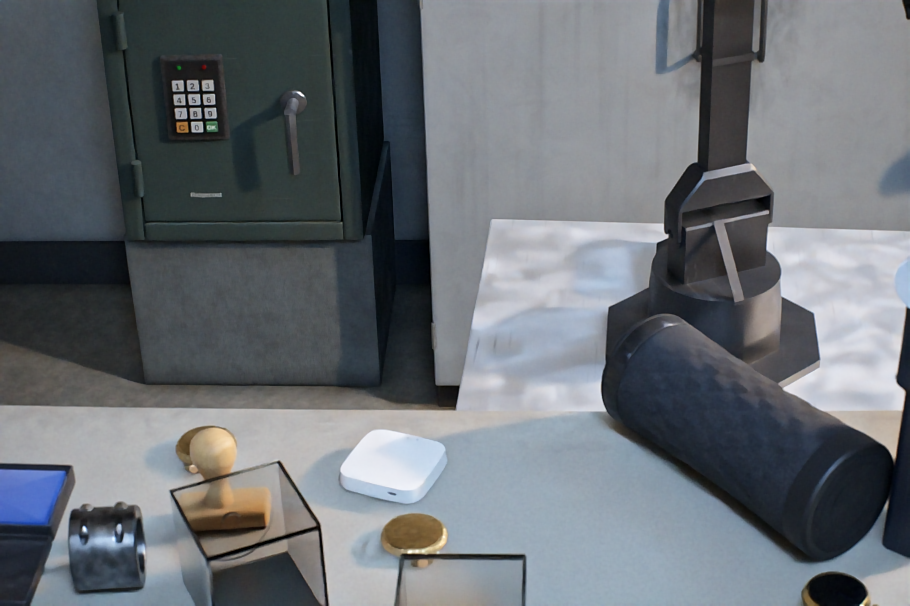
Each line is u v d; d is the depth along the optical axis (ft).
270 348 9.643
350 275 9.374
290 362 9.685
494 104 8.486
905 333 3.410
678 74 8.355
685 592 3.609
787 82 8.344
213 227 9.183
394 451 4.008
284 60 8.670
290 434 4.151
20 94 10.207
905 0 3.616
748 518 3.819
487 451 4.071
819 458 3.552
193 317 9.562
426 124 8.560
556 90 8.431
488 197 8.755
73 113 10.259
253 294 9.465
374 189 9.698
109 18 8.580
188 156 8.976
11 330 10.370
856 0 8.101
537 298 5.651
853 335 5.401
